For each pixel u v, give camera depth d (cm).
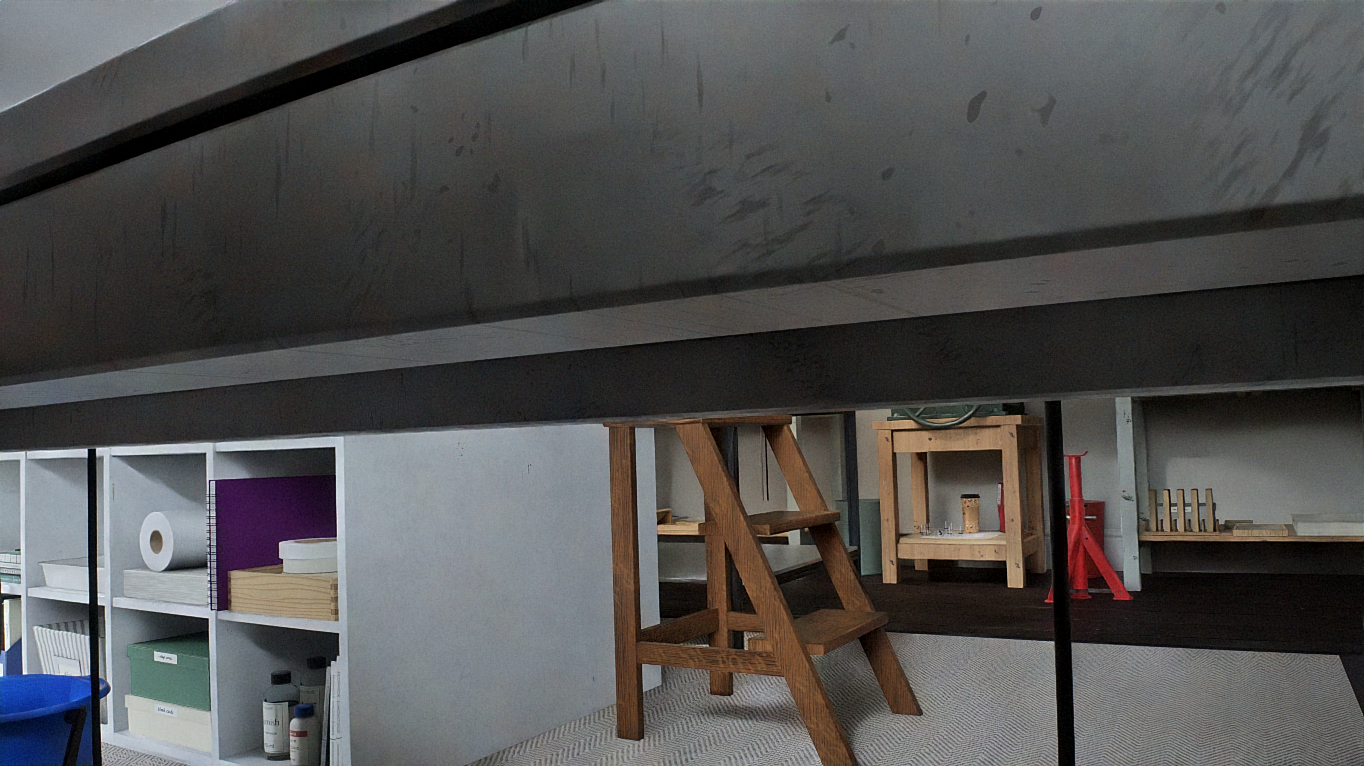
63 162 17.0
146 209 15.7
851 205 9.4
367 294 12.8
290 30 13.6
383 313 12.7
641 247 10.6
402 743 163.6
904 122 9.1
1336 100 7.3
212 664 172.7
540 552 198.4
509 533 190.6
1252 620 286.6
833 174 9.5
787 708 209.6
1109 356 36.2
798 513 204.6
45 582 211.5
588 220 11.0
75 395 21.3
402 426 55.2
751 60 10.0
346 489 156.8
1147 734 179.4
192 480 207.4
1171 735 177.9
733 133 10.1
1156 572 399.0
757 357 43.8
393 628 163.6
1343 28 7.3
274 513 182.0
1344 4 7.3
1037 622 300.4
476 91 12.0
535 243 11.4
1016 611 321.6
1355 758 158.5
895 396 40.5
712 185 10.2
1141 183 8.1
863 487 469.9
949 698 212.5
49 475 213.7
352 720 154.9
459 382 53.0
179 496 204.6
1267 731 176.6
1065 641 43.2
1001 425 379.0
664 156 10.5
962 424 386.6
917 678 232.2
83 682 131.3
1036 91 8.5
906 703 200.7
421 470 171.4
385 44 12.7
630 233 10.7
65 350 16.9
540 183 11.4
